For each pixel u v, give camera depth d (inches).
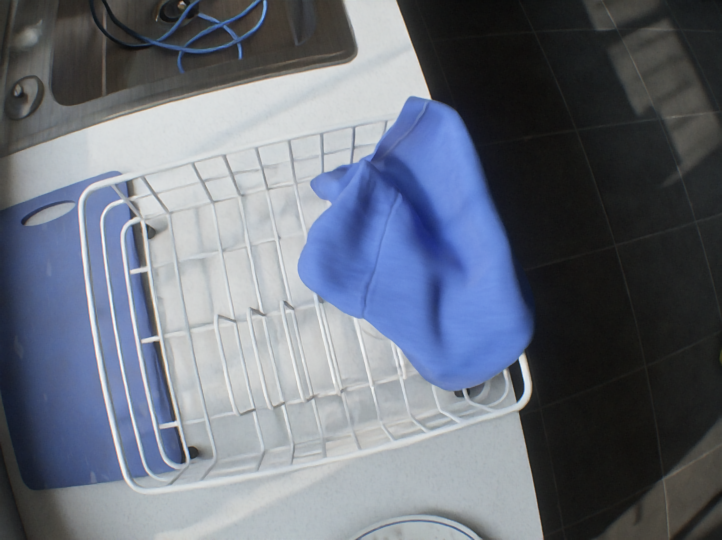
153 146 23.20
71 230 21.68
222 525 19.76
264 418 20.92
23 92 23.01
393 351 20.94
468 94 64.73
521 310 17.04
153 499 19.78
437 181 20.33
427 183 20.93
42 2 24.83
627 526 53.66
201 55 32.65
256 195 22.95
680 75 68.76
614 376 57.90
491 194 18.24
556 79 66.30
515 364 57.67
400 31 25.26
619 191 63.22
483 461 20.98
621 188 63.34
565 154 63.79
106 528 19.25
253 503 20.08
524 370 17.06
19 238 21.43
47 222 21.68
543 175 62.91
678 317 59.99
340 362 21.61
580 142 64.36
